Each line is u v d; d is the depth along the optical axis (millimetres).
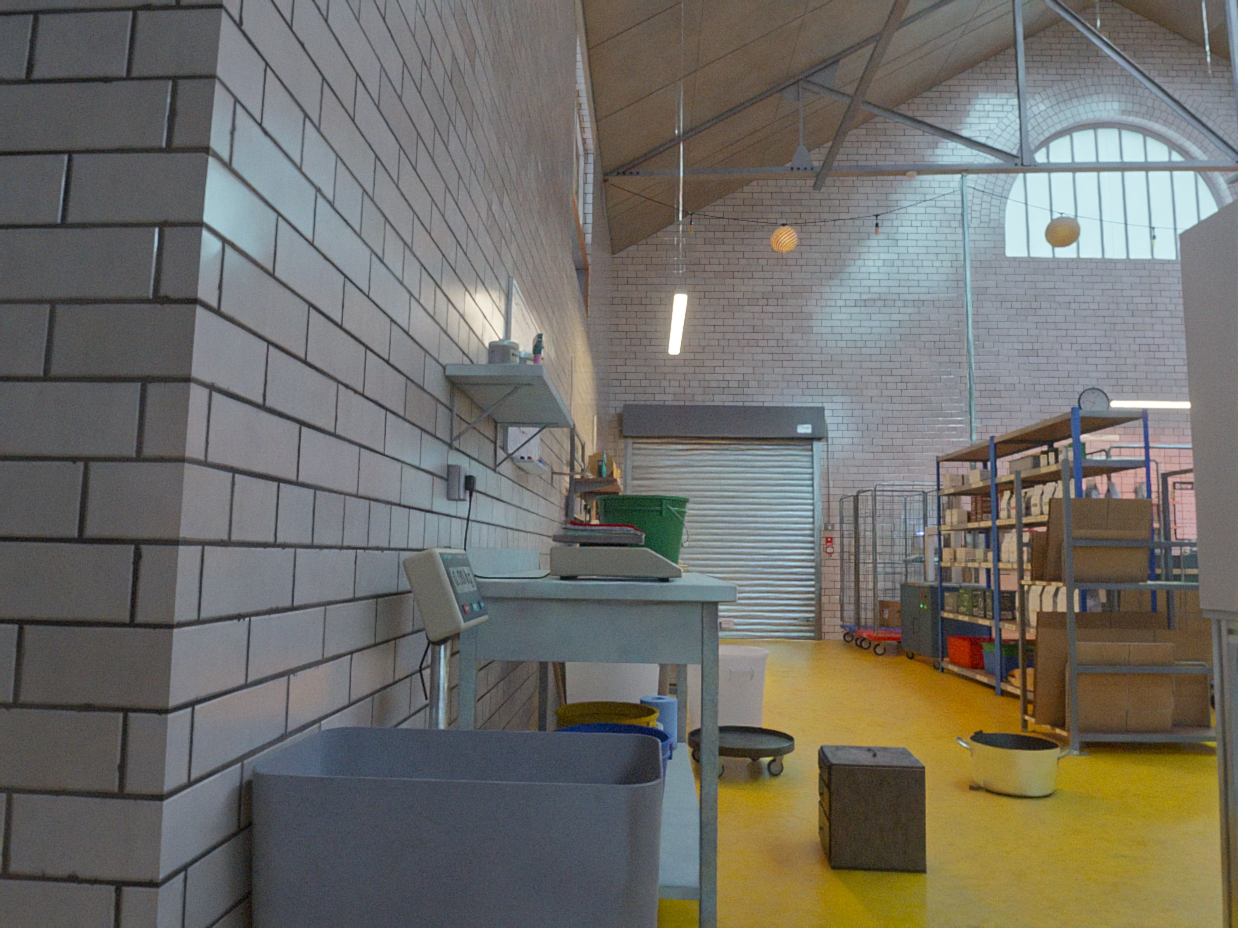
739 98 8146
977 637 7019
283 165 1095
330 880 941
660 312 10356
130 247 900
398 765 1217
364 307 1421
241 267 988
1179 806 3196
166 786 841
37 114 921
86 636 856
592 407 7188
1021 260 10279
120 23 930
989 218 10347
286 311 1114
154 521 867
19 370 889
